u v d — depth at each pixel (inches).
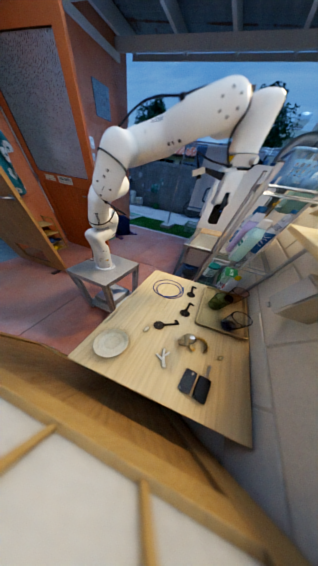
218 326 20.99
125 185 17.92
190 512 6.12
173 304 23.59
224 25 49.94
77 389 15.43
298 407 10.82
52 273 62.41
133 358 16.15
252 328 21.38
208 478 9.63
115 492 5.61
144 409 20.15
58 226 77.65
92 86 59.05
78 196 58.03
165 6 43.80
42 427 7.33
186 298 25.14
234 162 13.62
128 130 13.23
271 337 17.03
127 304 22.33
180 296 25.19
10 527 3.44
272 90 10.09
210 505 6.63
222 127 11.07
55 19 26.84
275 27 47.91
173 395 13.92
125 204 117.18
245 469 11.80
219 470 10.70
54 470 5.36
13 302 49.06
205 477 9.62
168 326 20.10
